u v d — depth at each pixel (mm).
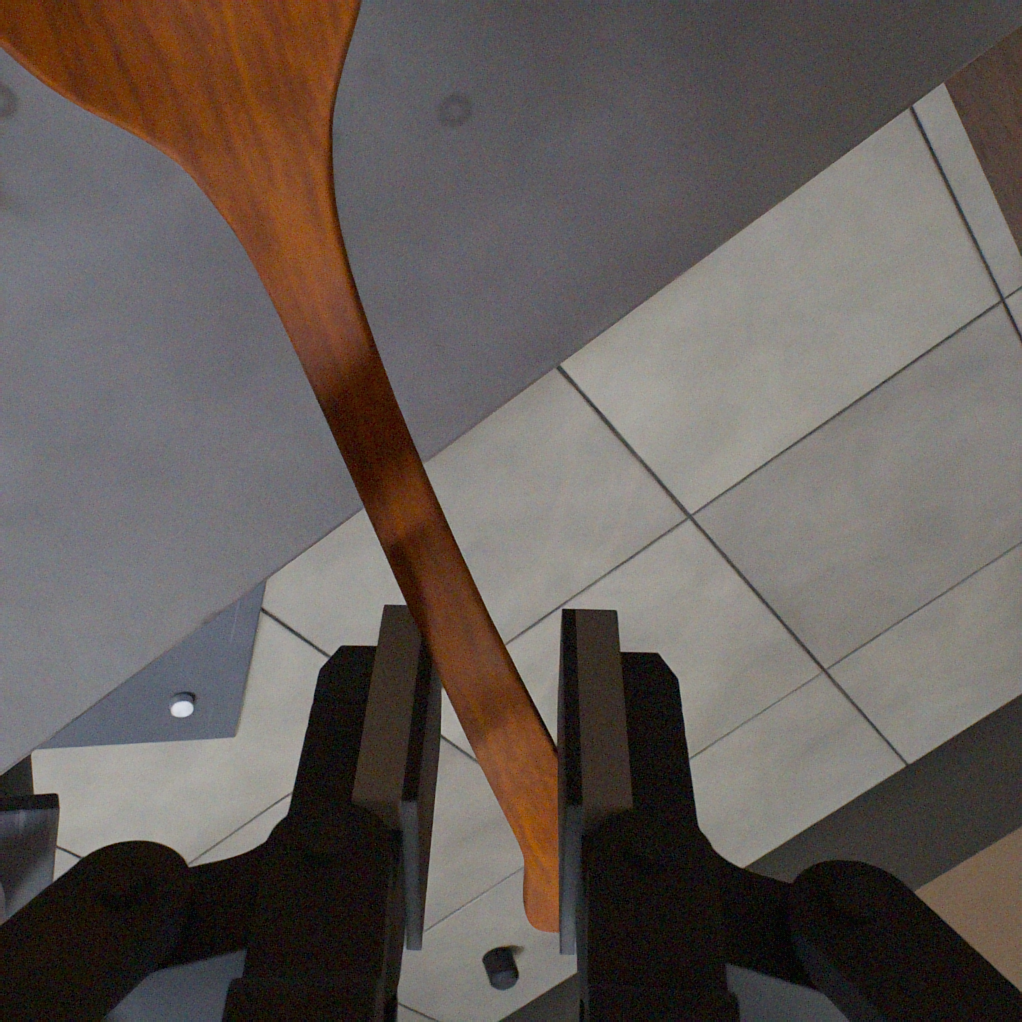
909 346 1110
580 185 305
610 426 1075
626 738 149
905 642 1376
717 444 1119
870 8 297
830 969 123
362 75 274
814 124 312
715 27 289
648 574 1198
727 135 308
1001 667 1456
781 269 1019
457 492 1071
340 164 285
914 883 1458
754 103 304
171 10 132
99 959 122
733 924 132
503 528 1110
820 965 124
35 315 287
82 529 327
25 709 360
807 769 1476
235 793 1228
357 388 143
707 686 1328
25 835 687
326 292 139
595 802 141
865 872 131
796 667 1349
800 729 1423
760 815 1509
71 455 313
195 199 281
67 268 283
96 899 128
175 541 338
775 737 1419
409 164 290
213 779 1208
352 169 287
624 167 305
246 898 135
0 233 274
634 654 168
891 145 975
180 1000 130
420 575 154
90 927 125
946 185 1016
